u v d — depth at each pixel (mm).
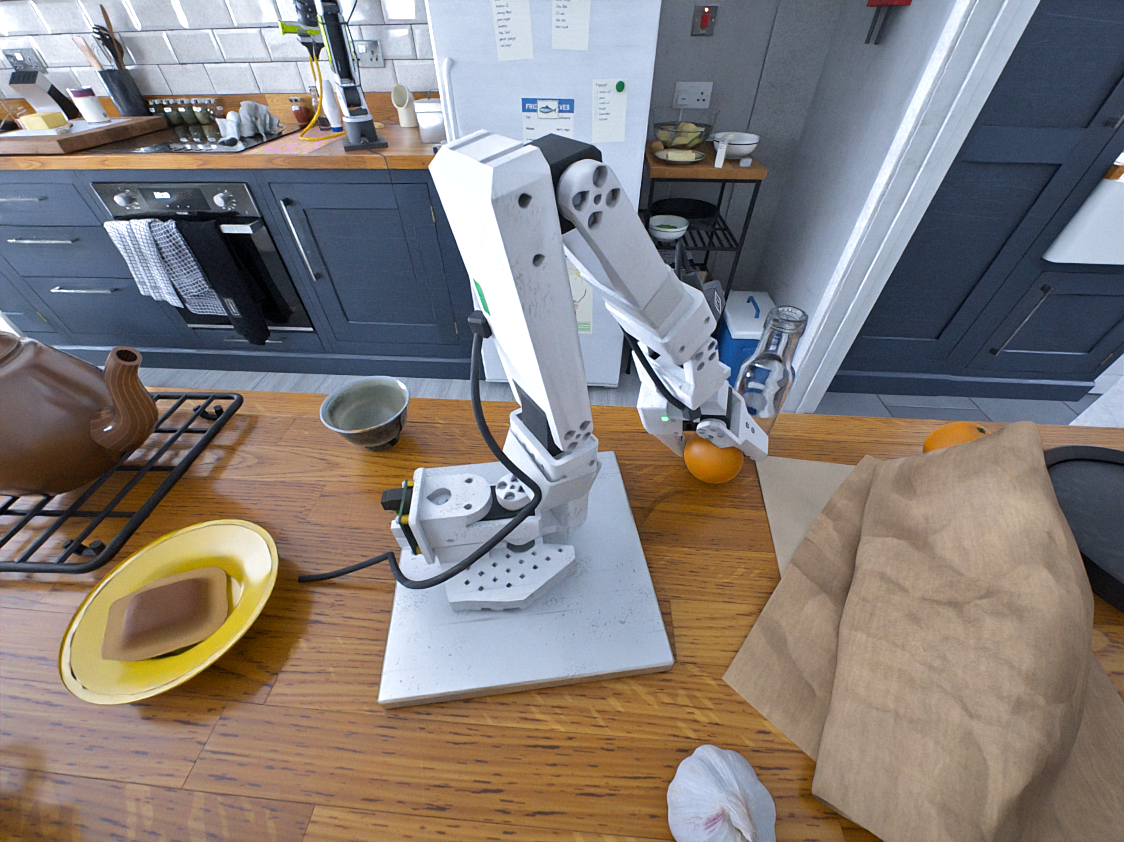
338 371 1995
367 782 232
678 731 248
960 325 1644
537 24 1059
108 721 252
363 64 1666
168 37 1653
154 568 300
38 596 309
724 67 1610
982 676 224
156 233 1515
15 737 246
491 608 282
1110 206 1296
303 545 339
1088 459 379
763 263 2053
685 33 1551
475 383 218
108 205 1526
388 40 1617
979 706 218
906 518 318
